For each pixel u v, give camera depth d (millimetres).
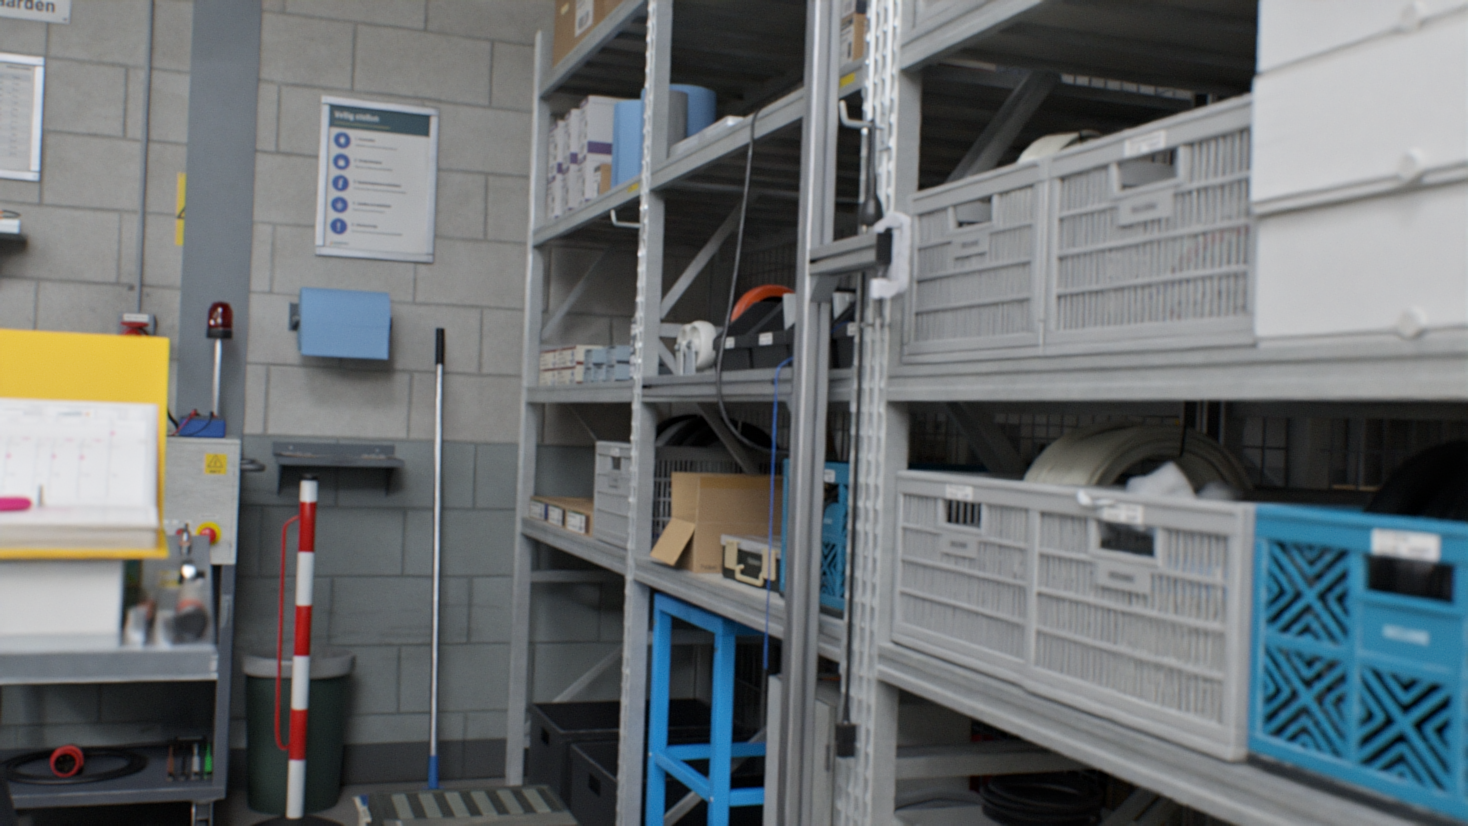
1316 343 1227
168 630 1223
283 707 3816
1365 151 1161
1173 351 1429
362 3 4176
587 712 4158
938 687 1795
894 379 1945
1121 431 1800
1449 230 1095
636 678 3063
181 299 4005
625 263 4448
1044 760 2064
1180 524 1376
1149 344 1449
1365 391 1151
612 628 4435
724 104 4361
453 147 4267
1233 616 1302
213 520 3470
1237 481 1824
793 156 2852
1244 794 1268
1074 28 1885
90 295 3931
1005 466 2056
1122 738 1432
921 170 2948
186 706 4011
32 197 3882
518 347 4334
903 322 1964
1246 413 2128
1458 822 1074
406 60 4220
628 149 3482
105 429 1618
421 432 4236
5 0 3855
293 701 3615
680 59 3817
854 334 2152
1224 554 1324
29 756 3655
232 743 4057
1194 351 1352
